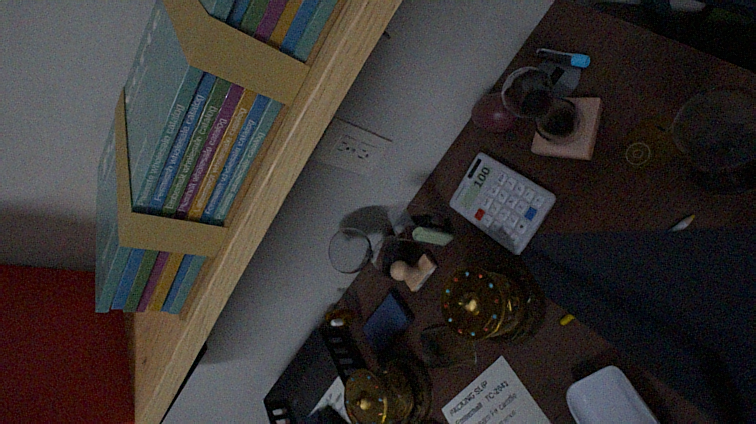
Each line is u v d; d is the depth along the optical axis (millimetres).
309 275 730
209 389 811
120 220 256
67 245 466
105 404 361
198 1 217
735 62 737
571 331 488
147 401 347
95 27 348
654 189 450
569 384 476
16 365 345
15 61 334
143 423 359
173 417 814
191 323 306
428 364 623
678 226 419
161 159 231
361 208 684
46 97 363
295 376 835
